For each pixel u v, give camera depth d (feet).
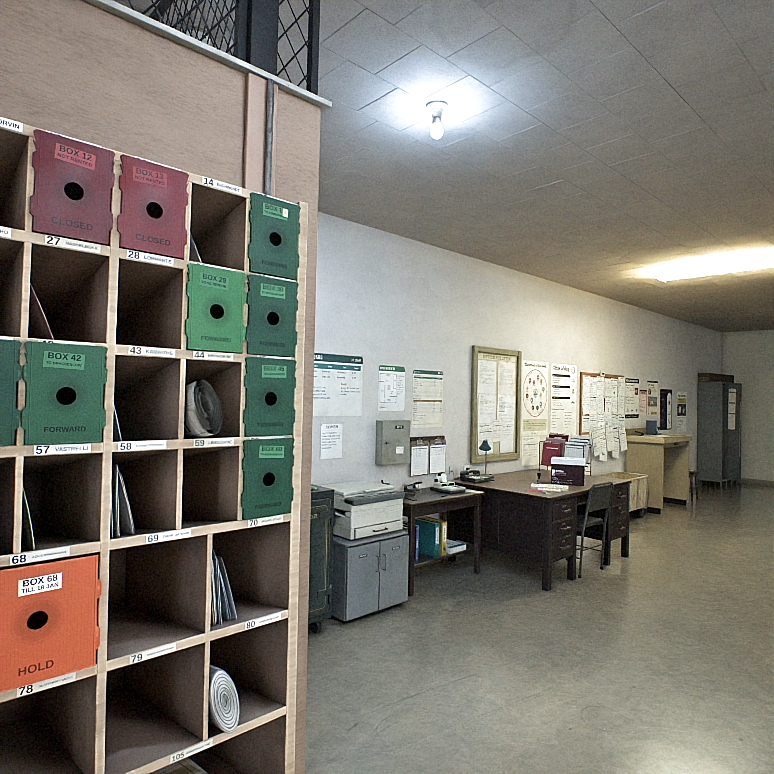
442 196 12.948
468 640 11.760
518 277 20.422
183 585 2.894
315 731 8.445
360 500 12.799
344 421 14.803
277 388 2.952
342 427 14.742
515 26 6.927
